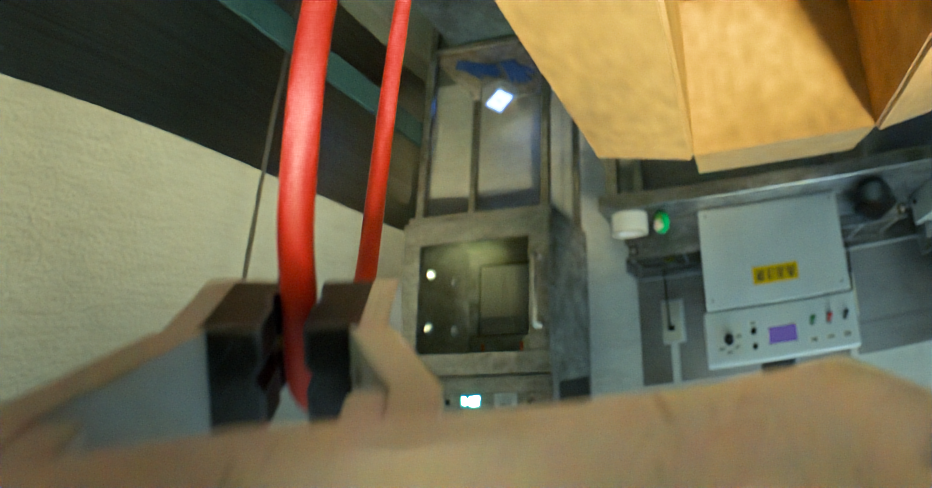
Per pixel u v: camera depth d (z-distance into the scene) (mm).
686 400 66
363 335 79
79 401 58
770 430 62
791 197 1581
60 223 890
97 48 976
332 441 50
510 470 51
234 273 1239
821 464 58
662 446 58
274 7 1462
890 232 1972
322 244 1588
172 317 1066
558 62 399
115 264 968
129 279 990
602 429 59
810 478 55
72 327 891
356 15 1912
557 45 376
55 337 866
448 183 2269
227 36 1299
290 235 81
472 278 2054
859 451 60
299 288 83
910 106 533
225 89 1277
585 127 516
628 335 1965
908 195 1814
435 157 2322
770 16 631
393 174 2057
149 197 1048
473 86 2207
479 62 2046
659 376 1898
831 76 594
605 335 1973
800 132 575
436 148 2338
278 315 85
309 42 86
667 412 63
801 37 616
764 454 58
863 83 587
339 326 80
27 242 844
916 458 58
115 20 1014
